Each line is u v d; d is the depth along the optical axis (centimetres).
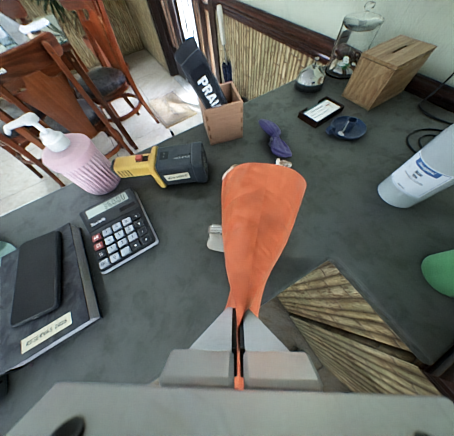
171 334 26.1
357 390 58.1
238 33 89.4
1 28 97.7
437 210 30.8
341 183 35.0
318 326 60.0
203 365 5.5
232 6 81.8
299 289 57.6
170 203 36.5
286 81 79.2
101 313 28.1
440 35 38.8
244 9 76.9
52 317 26.0
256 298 9.9
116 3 223.9
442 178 24.0
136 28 249.2
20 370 25.8
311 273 42.7
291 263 29.0
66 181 158.8
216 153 41.7
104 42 131.6
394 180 29.5
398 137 38.9
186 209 35.5
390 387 36.7
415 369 26.7
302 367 5.3
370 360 38.4
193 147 33.9
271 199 10.6
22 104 87.4
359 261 28.2
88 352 26.0
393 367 31.7
